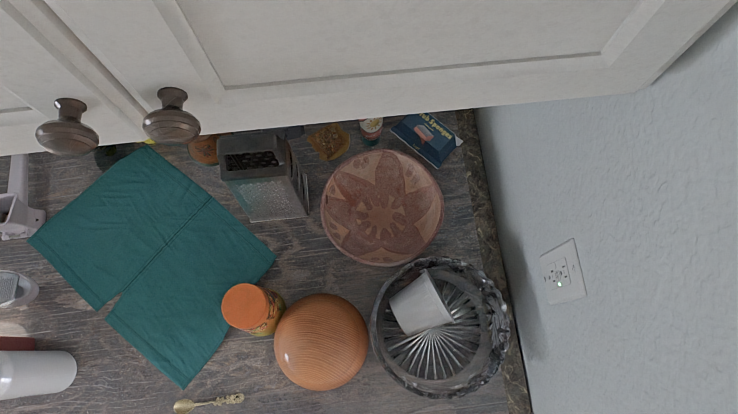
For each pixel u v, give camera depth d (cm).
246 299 69.0
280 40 25.6
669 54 30.1
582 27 27.6
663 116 38.0
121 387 77.0
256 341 79.4
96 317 80.1
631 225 44.1
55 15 22.2
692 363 37.5
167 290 81.3
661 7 25.4
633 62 30.6
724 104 31.6
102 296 80.9
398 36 26.5
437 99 32.4
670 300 39.5
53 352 74.2
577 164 53.5
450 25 26.1
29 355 67.9
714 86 32.3
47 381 70.1
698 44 33.3
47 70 24.4
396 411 76.6
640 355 44.8
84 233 83.9
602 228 49.5
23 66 23.9
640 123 41.1
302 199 80.4
